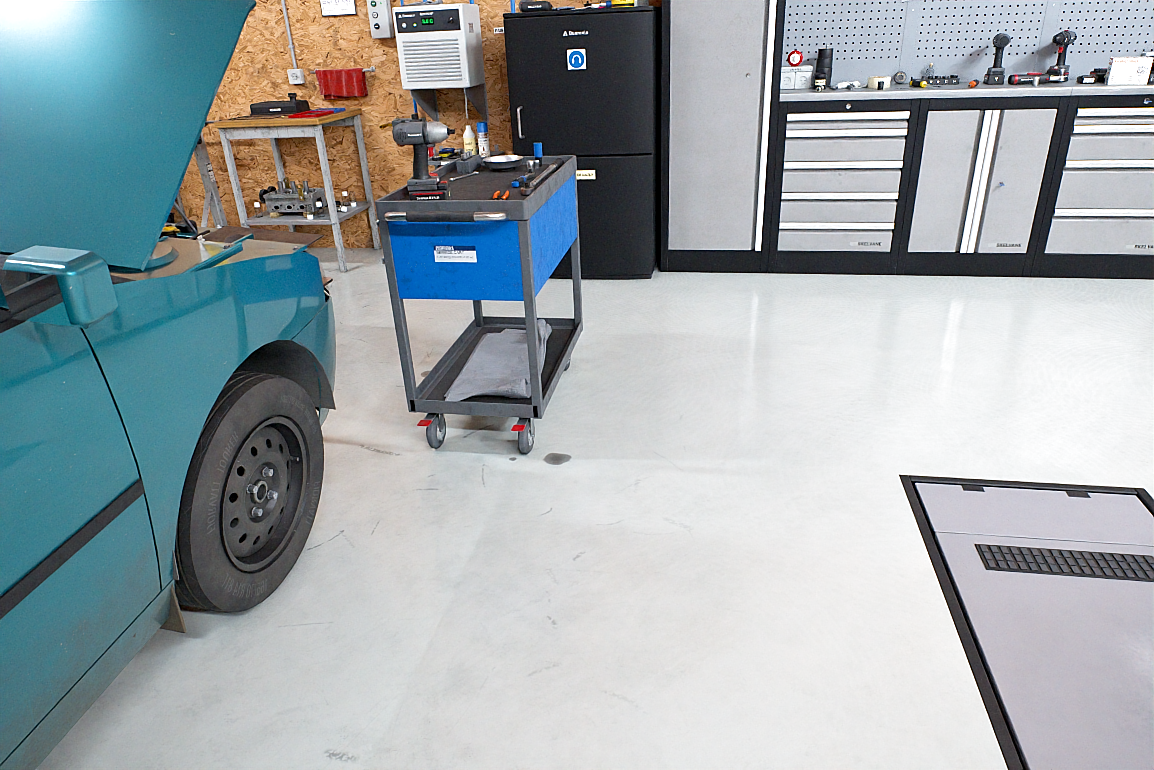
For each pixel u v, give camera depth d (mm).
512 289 2215
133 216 1355
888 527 2053
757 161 3901
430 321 3680
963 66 3892
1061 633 1675
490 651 1707
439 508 2231
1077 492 2157
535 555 2013
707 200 4018
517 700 1579
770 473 2323
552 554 2013
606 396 2854
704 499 2213
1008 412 2603
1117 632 1668
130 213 1356
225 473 1626
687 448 2481
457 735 1506
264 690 1630
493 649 1713
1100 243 3752
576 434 2599
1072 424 2509
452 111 4516
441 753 1469
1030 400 2675
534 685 1613
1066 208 3711
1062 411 2592
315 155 4798
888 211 3874
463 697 1592
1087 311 3426
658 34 3884
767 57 3652
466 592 1891
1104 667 1582
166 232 2008
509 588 1898
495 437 2605
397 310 2314
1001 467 2294
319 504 2277
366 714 1562
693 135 3885
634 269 4086
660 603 1825
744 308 3652
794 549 1987
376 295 4087
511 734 1502
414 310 3837
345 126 4677
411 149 4666
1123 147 3546
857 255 4002
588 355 3216
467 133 4233
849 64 3987
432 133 2118
